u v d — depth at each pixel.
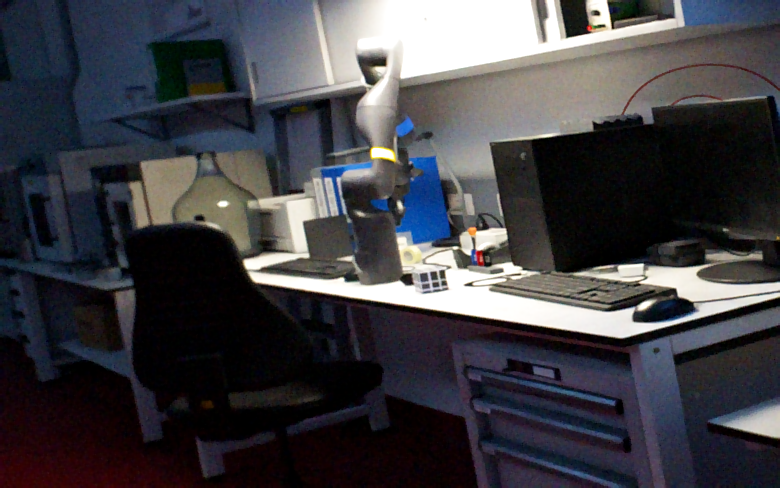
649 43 2.592
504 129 3.271
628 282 2.071
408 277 2.482
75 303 5.740
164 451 4.066
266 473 3.659
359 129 2.617
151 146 5.360
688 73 2.619
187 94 4.753
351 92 3.644
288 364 2.523
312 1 3.343
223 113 5.045
